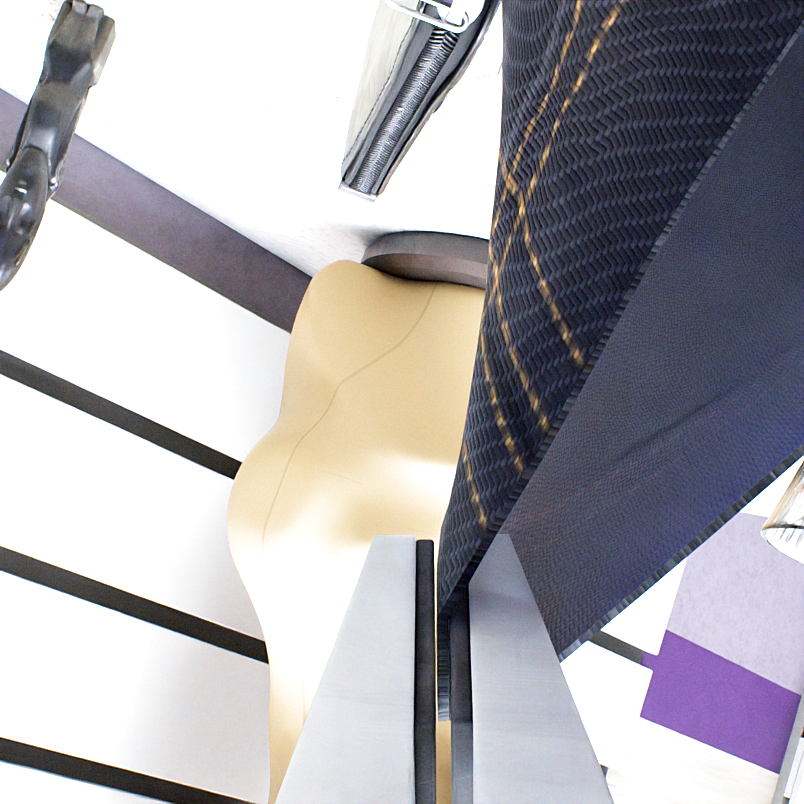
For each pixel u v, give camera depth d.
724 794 1.250
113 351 0.783
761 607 1.256
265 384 0.853
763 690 1.273
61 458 0.770
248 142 0.702
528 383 0.176
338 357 0.725
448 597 0.179
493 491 0.177
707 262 0.242
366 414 0.709
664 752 1.187
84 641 0.791
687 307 0.236
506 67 0.183
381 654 0.174
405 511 0.703
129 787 0.835
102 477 0.787
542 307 0.176
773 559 1.261
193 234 0.833
